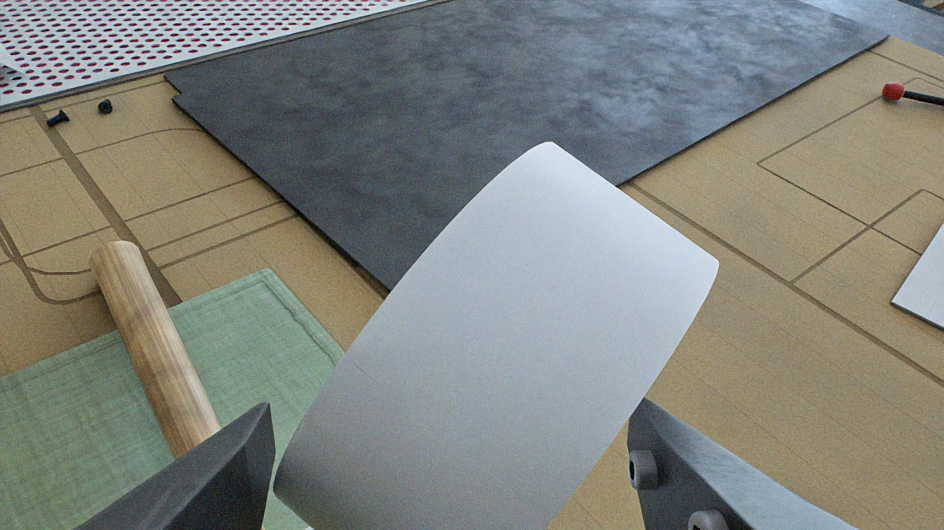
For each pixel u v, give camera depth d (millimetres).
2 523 364
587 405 96
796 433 441
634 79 762
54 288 488
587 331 99
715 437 435
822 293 539
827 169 668
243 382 440
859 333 511
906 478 423
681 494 102
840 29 902
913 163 687
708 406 452
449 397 97
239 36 775
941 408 464
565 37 828
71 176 581
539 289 100
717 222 596
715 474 96
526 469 95
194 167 602
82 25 771
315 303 495
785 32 883
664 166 653
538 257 102
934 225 614
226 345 460
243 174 599
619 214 114
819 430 444
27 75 684
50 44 733
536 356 97
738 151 681
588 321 99
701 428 439
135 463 394
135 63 716
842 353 494
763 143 695
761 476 96
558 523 386
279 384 440
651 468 110
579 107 710
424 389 98
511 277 100
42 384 428
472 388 97
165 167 599
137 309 439
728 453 102
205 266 515
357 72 732
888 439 443
